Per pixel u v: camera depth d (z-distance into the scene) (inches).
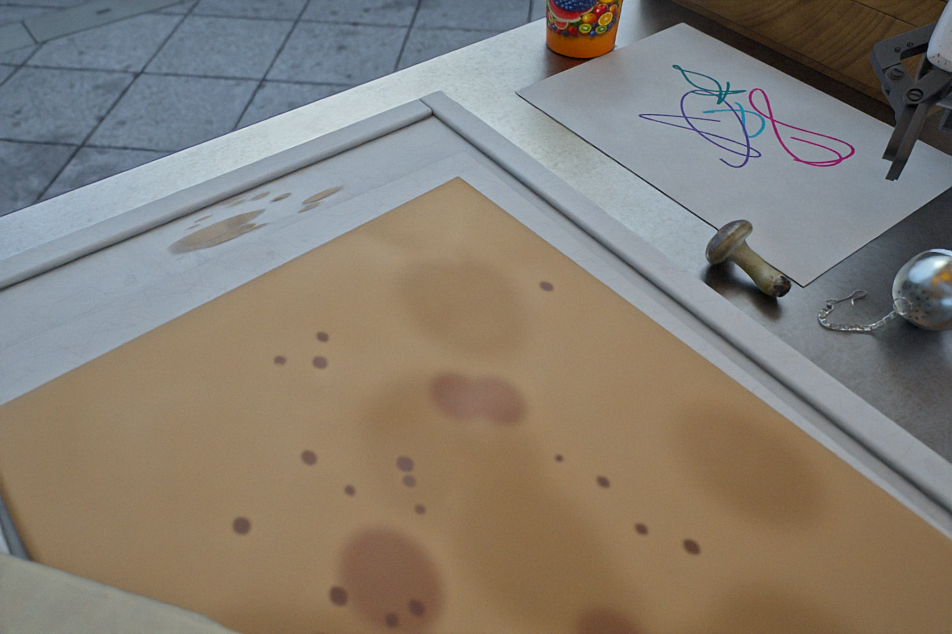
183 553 13.19
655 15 29.41
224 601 12.62
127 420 15.10
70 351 16.35
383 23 102.96
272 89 91.60
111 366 16.05
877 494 13.93
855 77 25.39
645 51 27.43
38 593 12.56
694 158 22.98
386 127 22.17
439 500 13.87
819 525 13.51
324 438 14.80
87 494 13.98
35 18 104.32
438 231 18.97
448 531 13.46
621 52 27.39
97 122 86.89
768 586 12.76
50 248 18.60
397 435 14.84
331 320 16.92
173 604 12.58
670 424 14.99
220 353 16.28
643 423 15.01
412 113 22.63
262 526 13.53
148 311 17.14
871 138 23.66
